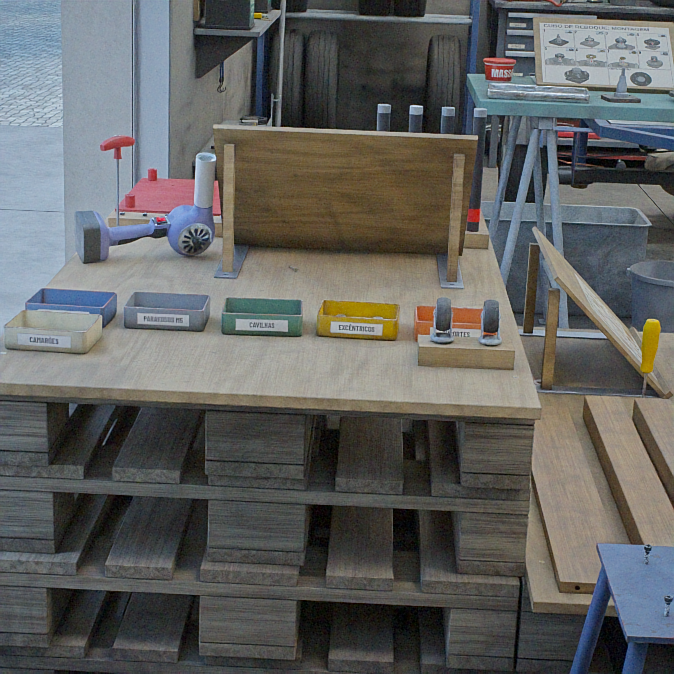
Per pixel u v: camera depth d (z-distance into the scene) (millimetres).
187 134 5424
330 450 2685
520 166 6292
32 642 2188
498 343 2124
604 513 2307
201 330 2242
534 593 2069
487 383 2055
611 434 2581
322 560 2237
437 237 2751
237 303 2312
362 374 2072
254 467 2109
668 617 1699
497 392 2018
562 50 4672
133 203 2969
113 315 2294
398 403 1968
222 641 2177
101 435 2261
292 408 2081
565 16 7747
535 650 2165
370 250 2796
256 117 6474
